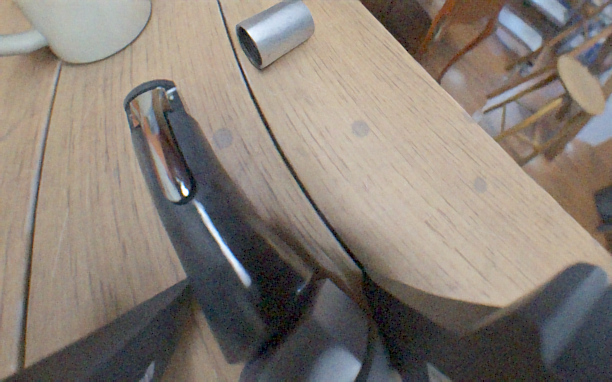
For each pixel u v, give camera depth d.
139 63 0.097
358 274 0.061
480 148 0.130
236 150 0.089
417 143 0.125
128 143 0.065
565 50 2.172
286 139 0.104
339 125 0.121
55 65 0.066
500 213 0.094
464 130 0.140
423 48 0.749
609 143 1.184
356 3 0.216
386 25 1.582
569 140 0.908
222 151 0.086
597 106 0.611
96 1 0.074
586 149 1.107
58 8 0.057
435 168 0.113
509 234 0.084
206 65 0.118
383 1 1.795
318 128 0.115
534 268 0.067
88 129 0.058
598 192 0.806
